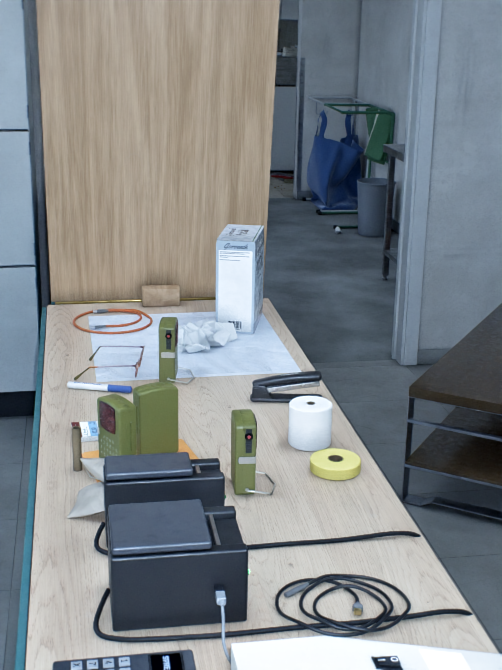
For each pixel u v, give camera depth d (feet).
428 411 14.943
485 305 16.724
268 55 8.511
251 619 4.624
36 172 14.904
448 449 12.415
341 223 27.027
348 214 28.140
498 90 15.651
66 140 8.576
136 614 4.500
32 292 13.903
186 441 6.436
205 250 9.243
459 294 16.588
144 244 9.122
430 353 16.792
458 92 15.559
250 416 5.713
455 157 15.867
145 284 9.306
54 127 8.509
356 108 29.494
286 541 5.241
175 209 9.014
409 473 13.000
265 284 21.274
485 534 11.561
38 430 6.607
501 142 15.914
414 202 15.944
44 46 8.194
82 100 8.442
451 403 11.608
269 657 3.494
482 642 4.489
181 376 7.515
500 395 11.583
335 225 26.376
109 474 5.068
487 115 15.744
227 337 8.132
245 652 3.518
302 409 6.268
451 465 11.995
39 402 7.053
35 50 14.387
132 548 4.406
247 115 8.721
